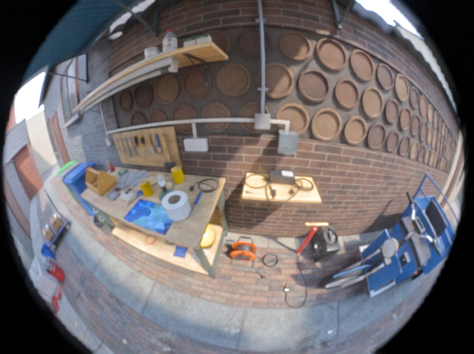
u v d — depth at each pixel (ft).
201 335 1.783
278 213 3.977
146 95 2.749
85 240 3.596
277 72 2.122
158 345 1.145
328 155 2.727
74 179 3.123
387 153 2.236
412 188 2.275
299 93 2.258
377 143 2.216
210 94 2.602
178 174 3.273
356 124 2.200
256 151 3.052
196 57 1.736
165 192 2.860
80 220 4.493
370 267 1.834
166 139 3.249
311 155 2.827
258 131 2.810
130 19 1.277
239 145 3.051
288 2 1.110
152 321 1.857
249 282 3.317
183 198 2.440
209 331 1.926
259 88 2.251
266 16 1.439
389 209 3.047
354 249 3.508
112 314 1.461
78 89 2.651
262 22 1.502
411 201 1.325
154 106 2.918
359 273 1.823
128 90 2.727
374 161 2.441
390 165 2.310
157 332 1.565
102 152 4.193
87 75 2.320
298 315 2.139
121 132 3.531
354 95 1.909
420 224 0.809
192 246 1.969
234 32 1.793
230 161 3.315
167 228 2.229
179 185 3.344
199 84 2.485
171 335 1.604
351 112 2.132
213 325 2.109
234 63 2.131
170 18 1.565
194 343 1.508
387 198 2.849
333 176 2.968
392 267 1.157
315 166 2.944
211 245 3.956
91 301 1.397
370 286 1.525
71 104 3.059
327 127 2.452
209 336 1.779
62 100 2.943
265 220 4.250
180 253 3.680
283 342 1.452
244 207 4.080
